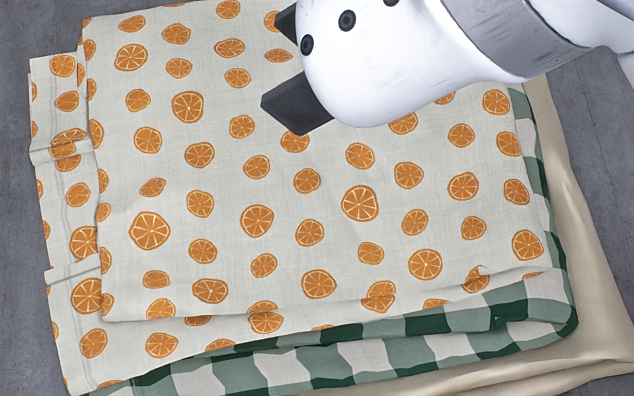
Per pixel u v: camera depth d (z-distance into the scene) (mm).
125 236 696
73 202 722
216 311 665
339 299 673
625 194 733
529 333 670
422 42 309
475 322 664
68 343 678
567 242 700
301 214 702
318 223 700
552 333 664
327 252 691
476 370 653
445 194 703
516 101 727
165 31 758
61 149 732
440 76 316
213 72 734
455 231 688
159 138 726
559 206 711
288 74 734
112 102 732
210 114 726
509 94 718
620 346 655
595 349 654
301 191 705
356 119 335
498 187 687
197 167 714
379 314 673
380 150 715
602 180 738
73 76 764
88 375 662
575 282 685
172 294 668
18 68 779
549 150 721
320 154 713
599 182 737
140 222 696
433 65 313
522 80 323
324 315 669
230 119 727
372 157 714
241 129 726
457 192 700
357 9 320
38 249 715
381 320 675
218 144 722
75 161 736
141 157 724
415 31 309
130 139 726
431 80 317
